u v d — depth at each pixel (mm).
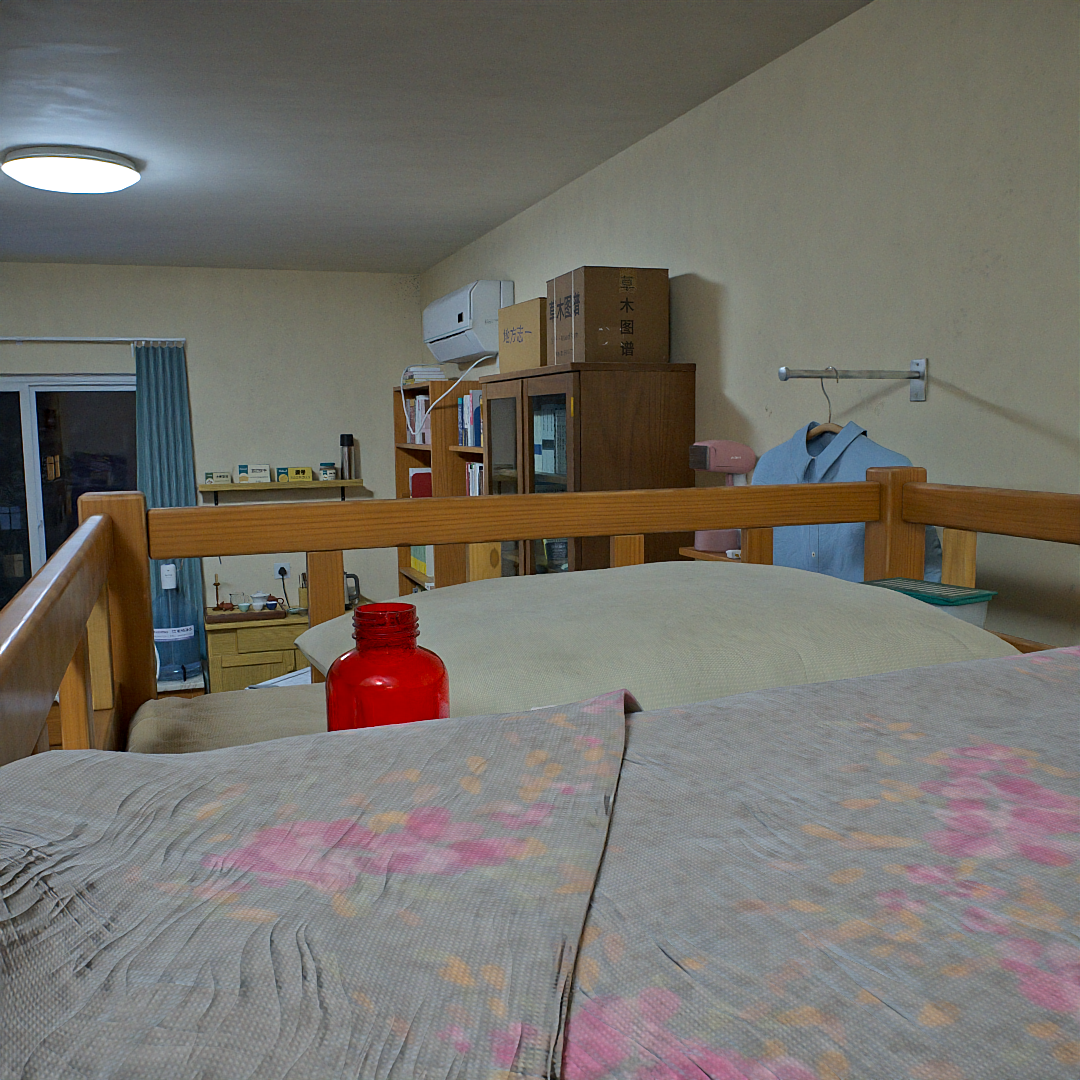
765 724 371
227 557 5618
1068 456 1662
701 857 267
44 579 650
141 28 2138
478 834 274
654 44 2285
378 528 1287
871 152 2083
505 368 3416
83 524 1022
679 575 1122
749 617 986
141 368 5351
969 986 203
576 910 230
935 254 1926
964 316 1865
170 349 5381
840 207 2190
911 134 1969
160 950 207
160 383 5338
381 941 215
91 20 2087
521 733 347
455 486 4534
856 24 2103
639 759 338
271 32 2179
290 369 5626
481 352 4310
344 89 2566
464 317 4254
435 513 1309
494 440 3522
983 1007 196
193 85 2510
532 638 915
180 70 2401
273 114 2763
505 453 3540
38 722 498
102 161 3085
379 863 257
